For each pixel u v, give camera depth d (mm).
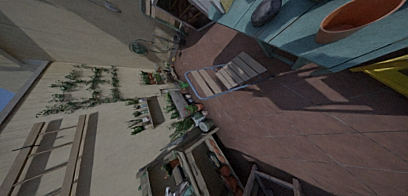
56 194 694
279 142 883
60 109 1109
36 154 785
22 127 886
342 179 624
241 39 1019
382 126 493
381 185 520
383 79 420
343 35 178
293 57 719
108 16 1304
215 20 485
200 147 1537
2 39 1113
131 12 1365
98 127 1141
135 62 2215
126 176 946
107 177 888
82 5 1124
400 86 395
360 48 195
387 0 136
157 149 1244
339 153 617
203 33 1491
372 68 404
